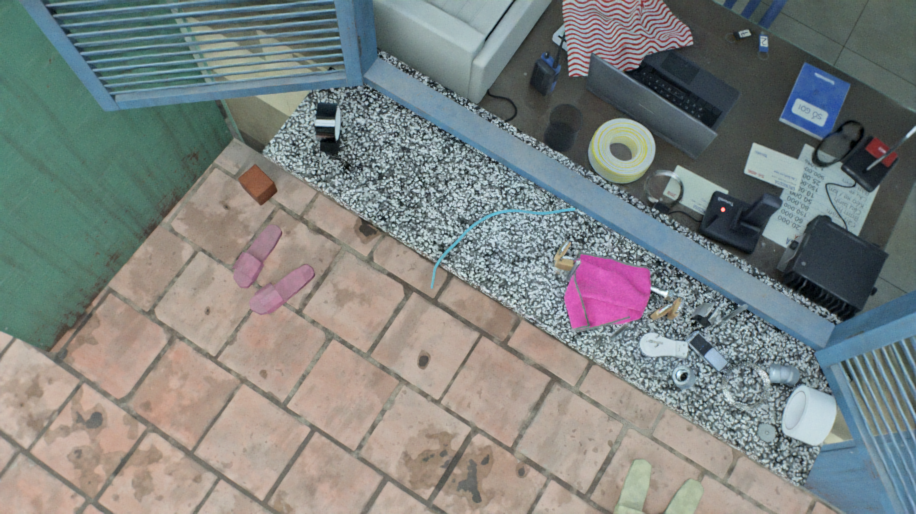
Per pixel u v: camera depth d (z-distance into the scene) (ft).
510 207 5.512
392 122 5.680
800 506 7.981
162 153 7.810
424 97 5.646
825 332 5.223
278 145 5.586
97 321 8.272
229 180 8.835
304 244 8.637
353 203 5.472
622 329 4.958
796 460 5.046
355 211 5.498
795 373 5.095
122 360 8.155
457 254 5.387
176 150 8.008
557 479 7.975
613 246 5.454
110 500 7.722
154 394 8.063
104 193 7.329
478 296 8.535
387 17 6.025
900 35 9.840
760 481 8.043
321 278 8.531
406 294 8.516
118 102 5.408
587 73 6.555
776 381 5.112
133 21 4.647
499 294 5.311
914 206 9.098
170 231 8.625
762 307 5.260
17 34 5.324
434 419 8.105
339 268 8.569
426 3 5.878
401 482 7.895
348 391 8.158
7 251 6.567
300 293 8.461
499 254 5.400
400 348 8.321
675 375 5.082
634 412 8.213
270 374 8.177
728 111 6.465
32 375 8.067
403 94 5.646
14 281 6.888
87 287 8.023
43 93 5.872
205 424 7.990
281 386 8.143
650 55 6.596
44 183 6.485
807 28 9.808
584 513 7.875
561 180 5.488
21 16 5.264
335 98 5.722
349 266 8.580
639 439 8.127
